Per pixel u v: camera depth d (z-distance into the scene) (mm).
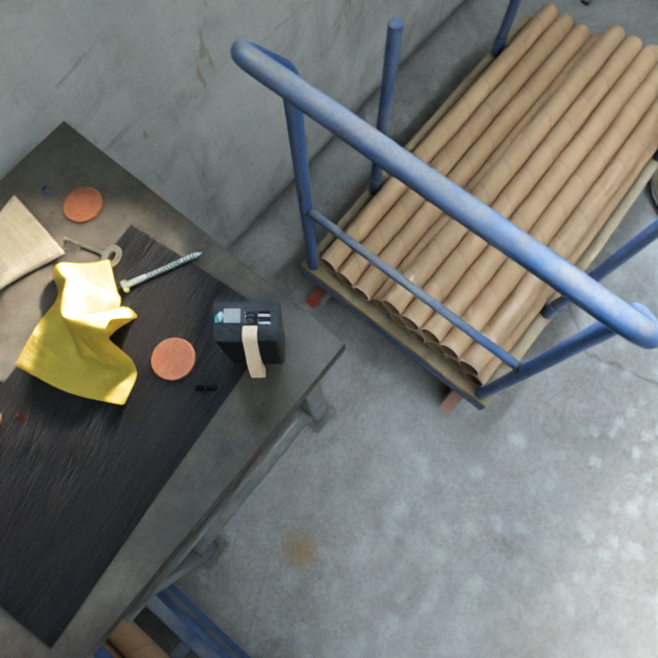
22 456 629
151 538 606
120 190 728
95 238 709
